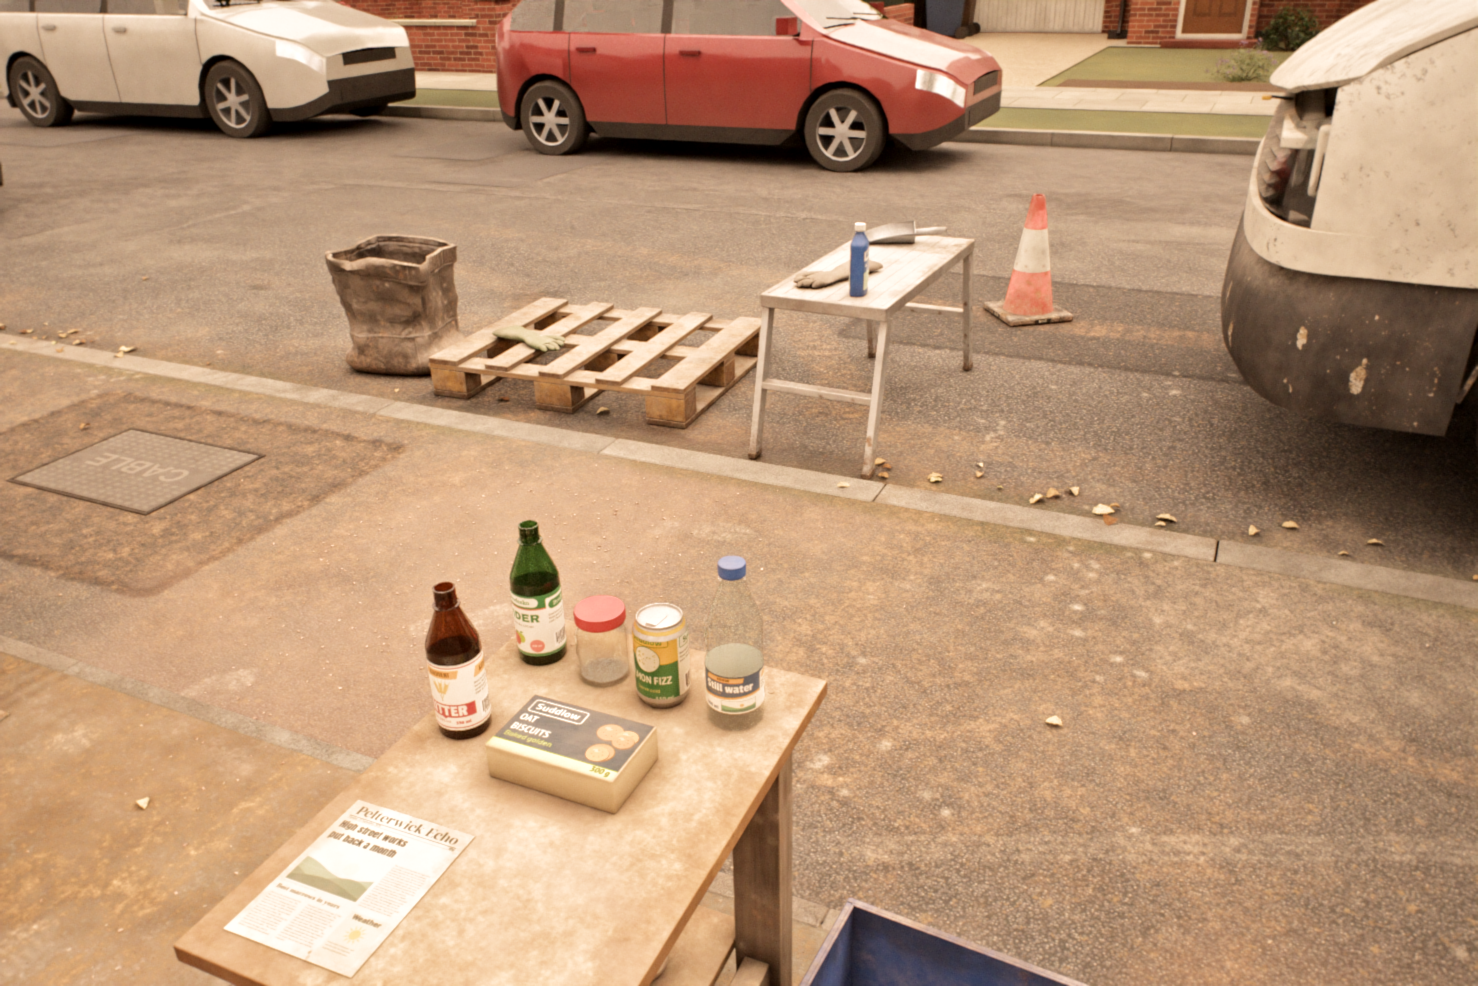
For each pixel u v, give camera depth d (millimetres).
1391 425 2747
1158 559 2872
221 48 9822
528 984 982
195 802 2126
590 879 1092
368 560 2965
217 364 4431
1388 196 2545
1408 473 3292
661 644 1286
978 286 5175
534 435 3694
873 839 1997
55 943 1828
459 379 3988
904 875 1918
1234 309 3032
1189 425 3652
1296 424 3639
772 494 3265
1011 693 2375
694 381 3730
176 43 10007
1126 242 5852
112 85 10533
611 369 3836
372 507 3250
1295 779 2114
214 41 9826
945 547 2954
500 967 1000
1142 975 1723
